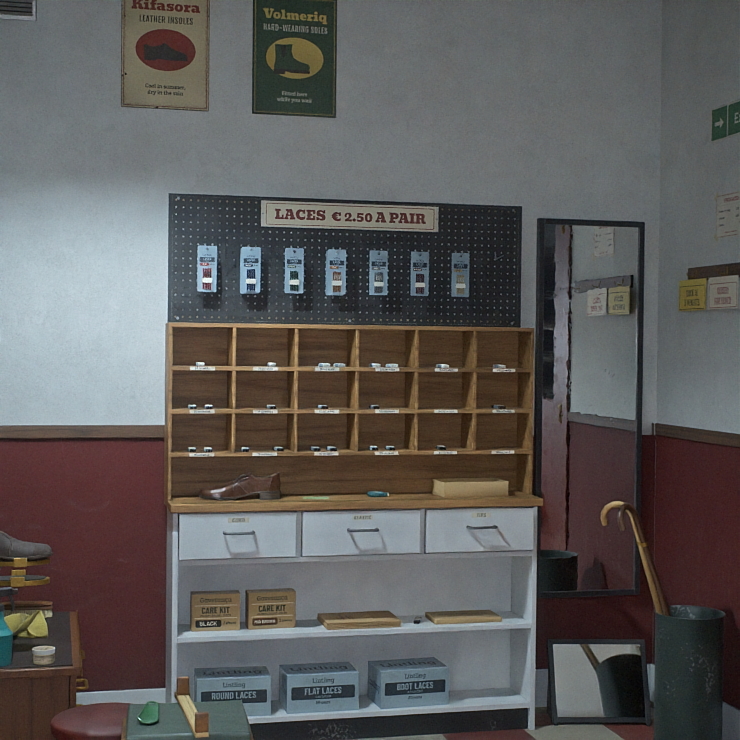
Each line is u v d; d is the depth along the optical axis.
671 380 4.869
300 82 4.639
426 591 4.753
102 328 4.501
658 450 4.969
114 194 4.501
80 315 4.483
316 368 4.509
